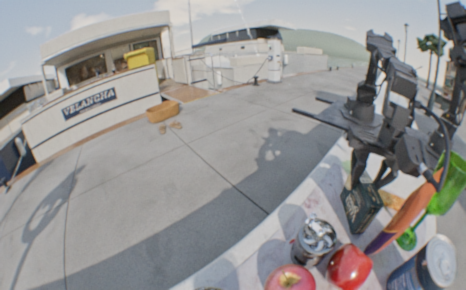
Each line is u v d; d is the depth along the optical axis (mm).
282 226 291
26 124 1582
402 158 133
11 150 1579
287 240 263
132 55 4130
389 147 185
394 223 137
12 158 1581
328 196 337
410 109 163
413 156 118
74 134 2646
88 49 4034
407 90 157
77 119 2622
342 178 379
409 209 116
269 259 236
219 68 6897
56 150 2348
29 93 3094
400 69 161
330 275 160
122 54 8720
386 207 268
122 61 11204
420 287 59
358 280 129
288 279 163
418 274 74
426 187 100
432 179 85
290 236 269
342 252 170
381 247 155
